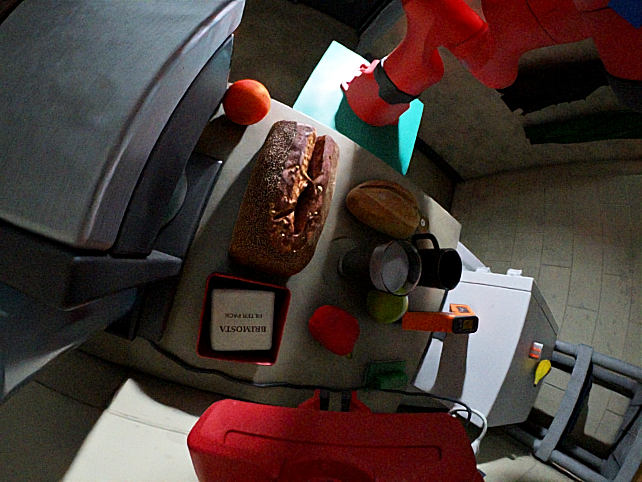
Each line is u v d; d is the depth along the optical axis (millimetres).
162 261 196
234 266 370
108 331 282
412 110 511
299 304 410
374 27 890
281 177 270
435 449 118
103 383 286
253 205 280
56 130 51
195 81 88
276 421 162
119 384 304
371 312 401
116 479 159
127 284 124
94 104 54
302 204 309
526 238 950
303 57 1095
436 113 1014
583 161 482
